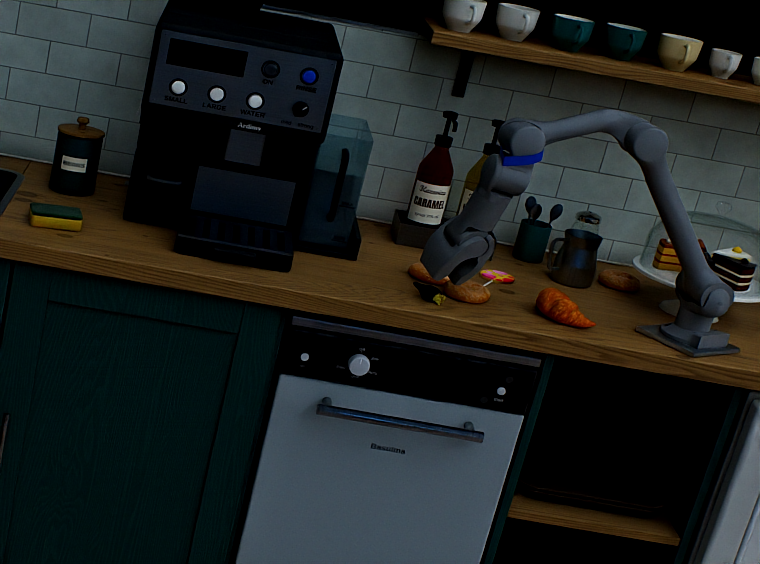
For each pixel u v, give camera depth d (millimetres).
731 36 3178
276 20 2998
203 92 2743
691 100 3218
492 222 2711
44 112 3267
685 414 3065
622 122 2677
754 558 2898
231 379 2836
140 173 2946
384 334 2804
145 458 2907
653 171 2697
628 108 3228
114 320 2809
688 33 3179
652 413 3263
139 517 2953
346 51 3202
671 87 2999
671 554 2987
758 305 3229
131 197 2965
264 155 2927
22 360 2834
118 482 2927
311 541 2958
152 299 2784
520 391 2830
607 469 3194
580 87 3215
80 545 2978
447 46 2983
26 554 2989
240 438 2878
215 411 2868
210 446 2894
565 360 3446
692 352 2788
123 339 2822
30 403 2873
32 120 3274
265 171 2940
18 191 3048
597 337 2804
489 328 2764
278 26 2922
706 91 2999
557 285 3096
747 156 3257
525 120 2652
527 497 3013
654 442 3214
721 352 2834
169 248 2858
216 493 2920
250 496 2932
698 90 2999
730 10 3159
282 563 2977
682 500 2986
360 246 3112
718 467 2924
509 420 2855
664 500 3085
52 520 2960
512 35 3043
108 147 3291
